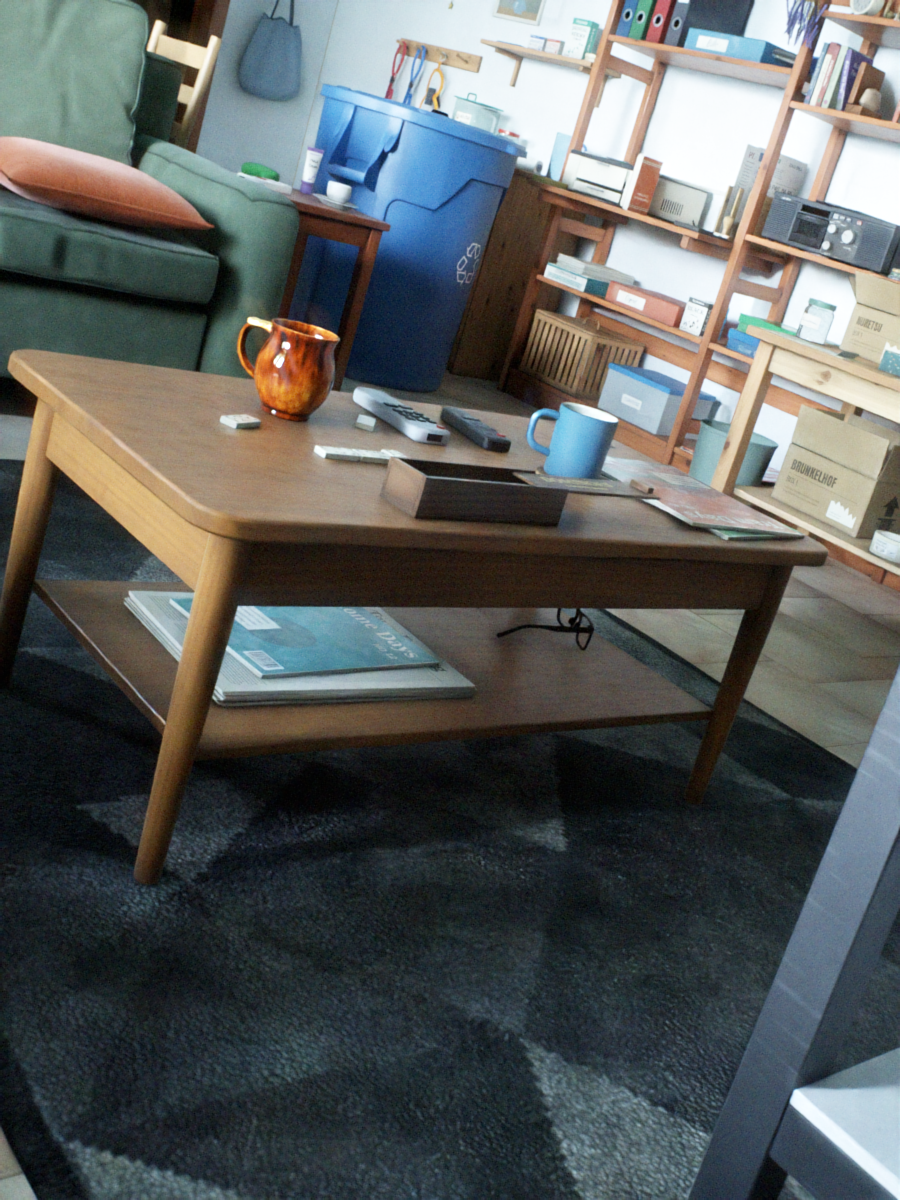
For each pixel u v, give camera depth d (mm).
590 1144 1212
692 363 4746
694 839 1870
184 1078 1140
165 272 2781
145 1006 1211
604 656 2032
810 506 3486
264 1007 1259
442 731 1605
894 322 3453
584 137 4782
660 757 2114
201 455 1395
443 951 1433
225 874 1449
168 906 1364
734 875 1802
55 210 2708
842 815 960
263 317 2987
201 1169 1052
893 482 3389
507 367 4982
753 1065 1007
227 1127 1102
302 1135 1118
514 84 5509
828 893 965
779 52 4182
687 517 1751
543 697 1800
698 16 4474
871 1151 938
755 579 1862
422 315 4359
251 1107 1131
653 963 1532
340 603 1409
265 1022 1240
